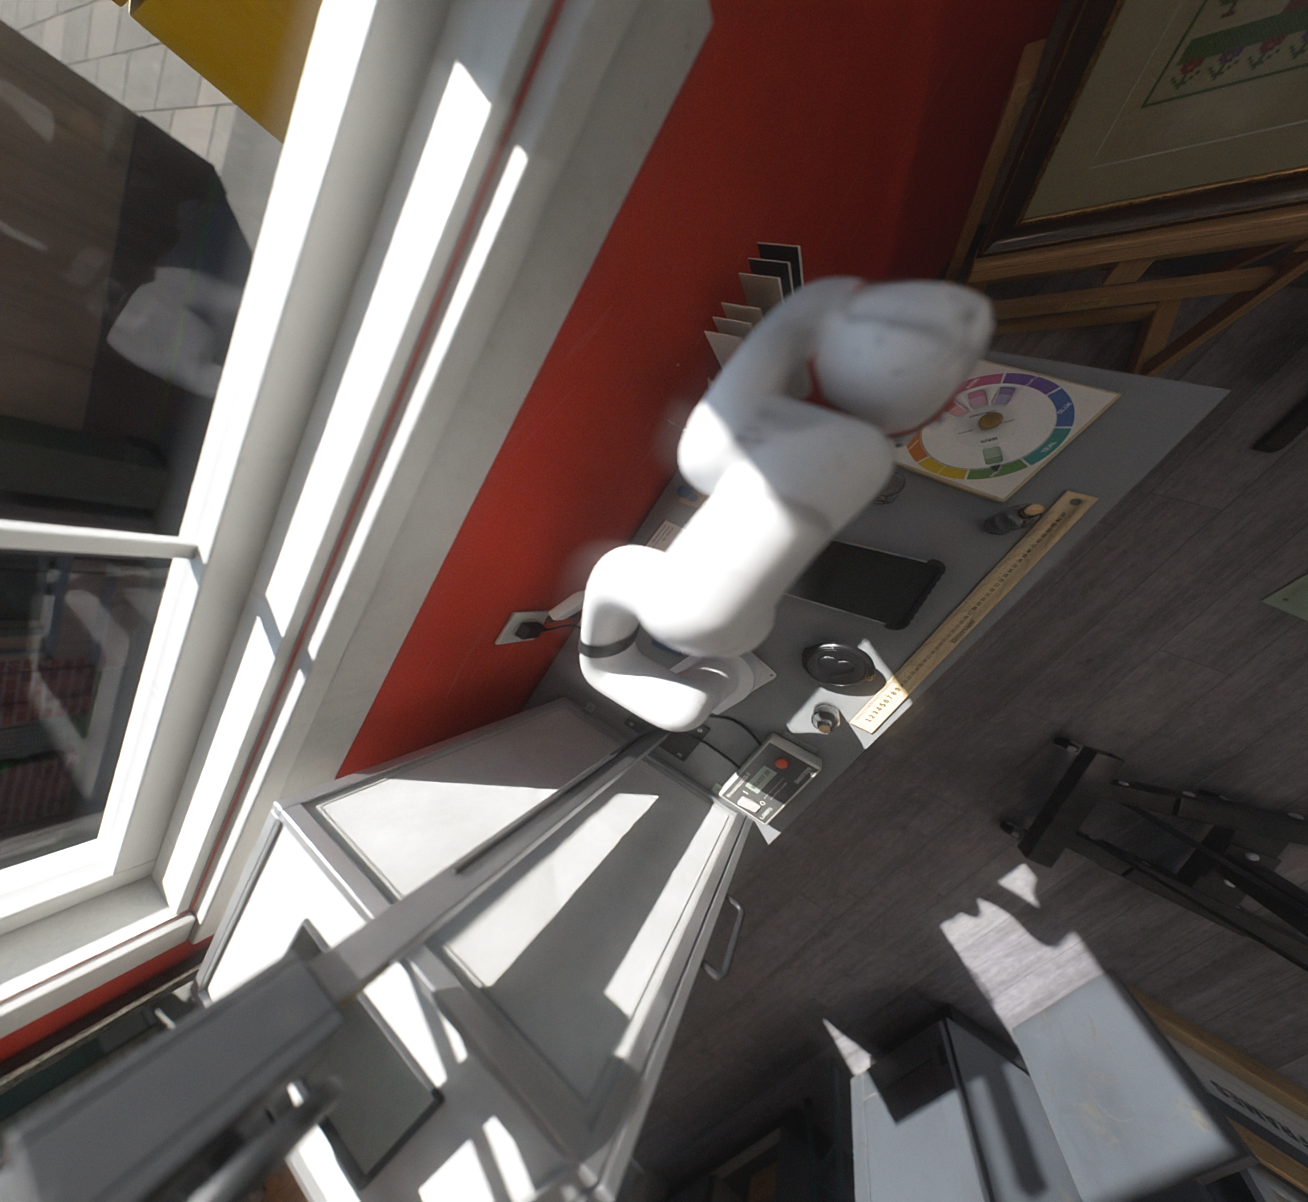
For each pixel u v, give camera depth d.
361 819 0.415
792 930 1.440
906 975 1.298
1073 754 1.114
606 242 0.359
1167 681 1.034
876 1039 1.341
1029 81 0.468
